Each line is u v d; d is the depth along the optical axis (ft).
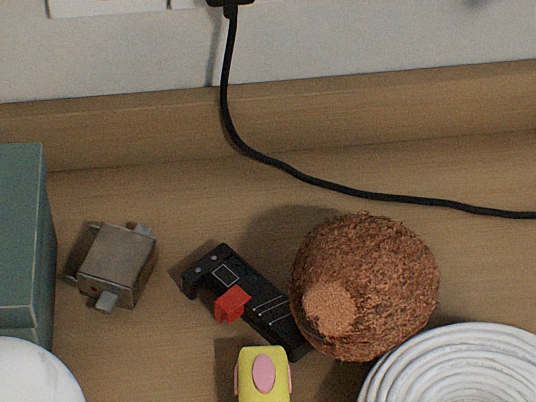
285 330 3.067
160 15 3.111
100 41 3.157
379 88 3.320
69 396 1.827
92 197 3.385
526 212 3.353
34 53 3.163
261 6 3.128
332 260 2.832
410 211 3.373
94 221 3.340
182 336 3.143
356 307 2.792
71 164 3.412
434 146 3.503
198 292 3.186
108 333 3.145
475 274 3.261
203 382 3.069
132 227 3.331
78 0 2.998
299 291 2.851
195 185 3.413
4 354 1.792
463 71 3.355
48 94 3.288
